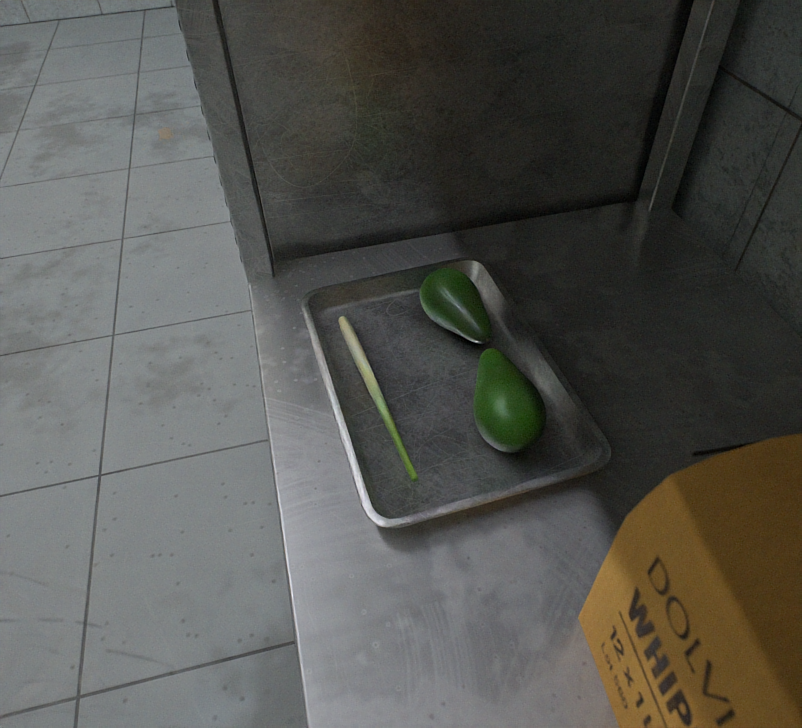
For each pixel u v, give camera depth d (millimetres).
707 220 867
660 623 351
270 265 797
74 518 835
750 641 272
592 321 733
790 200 722
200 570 778
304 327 744
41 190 1426
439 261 822
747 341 701
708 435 615
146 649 714
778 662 263
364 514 569
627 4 718
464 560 535
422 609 507
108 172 1472
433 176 817
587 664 473
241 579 768
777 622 275
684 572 319
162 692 682
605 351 699
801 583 286
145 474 880
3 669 705
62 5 2213
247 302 1129
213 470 880
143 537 812
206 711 667
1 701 682
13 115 1706
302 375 690
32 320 1116
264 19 641
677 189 918
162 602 752
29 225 1328
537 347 672
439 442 619
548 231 860
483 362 626
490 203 869
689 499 323
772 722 263
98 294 1160
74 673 699
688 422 627
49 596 762
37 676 698
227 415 949
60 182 1448
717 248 859
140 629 730
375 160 781
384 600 513
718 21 705
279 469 606
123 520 831
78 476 882
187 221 1317
